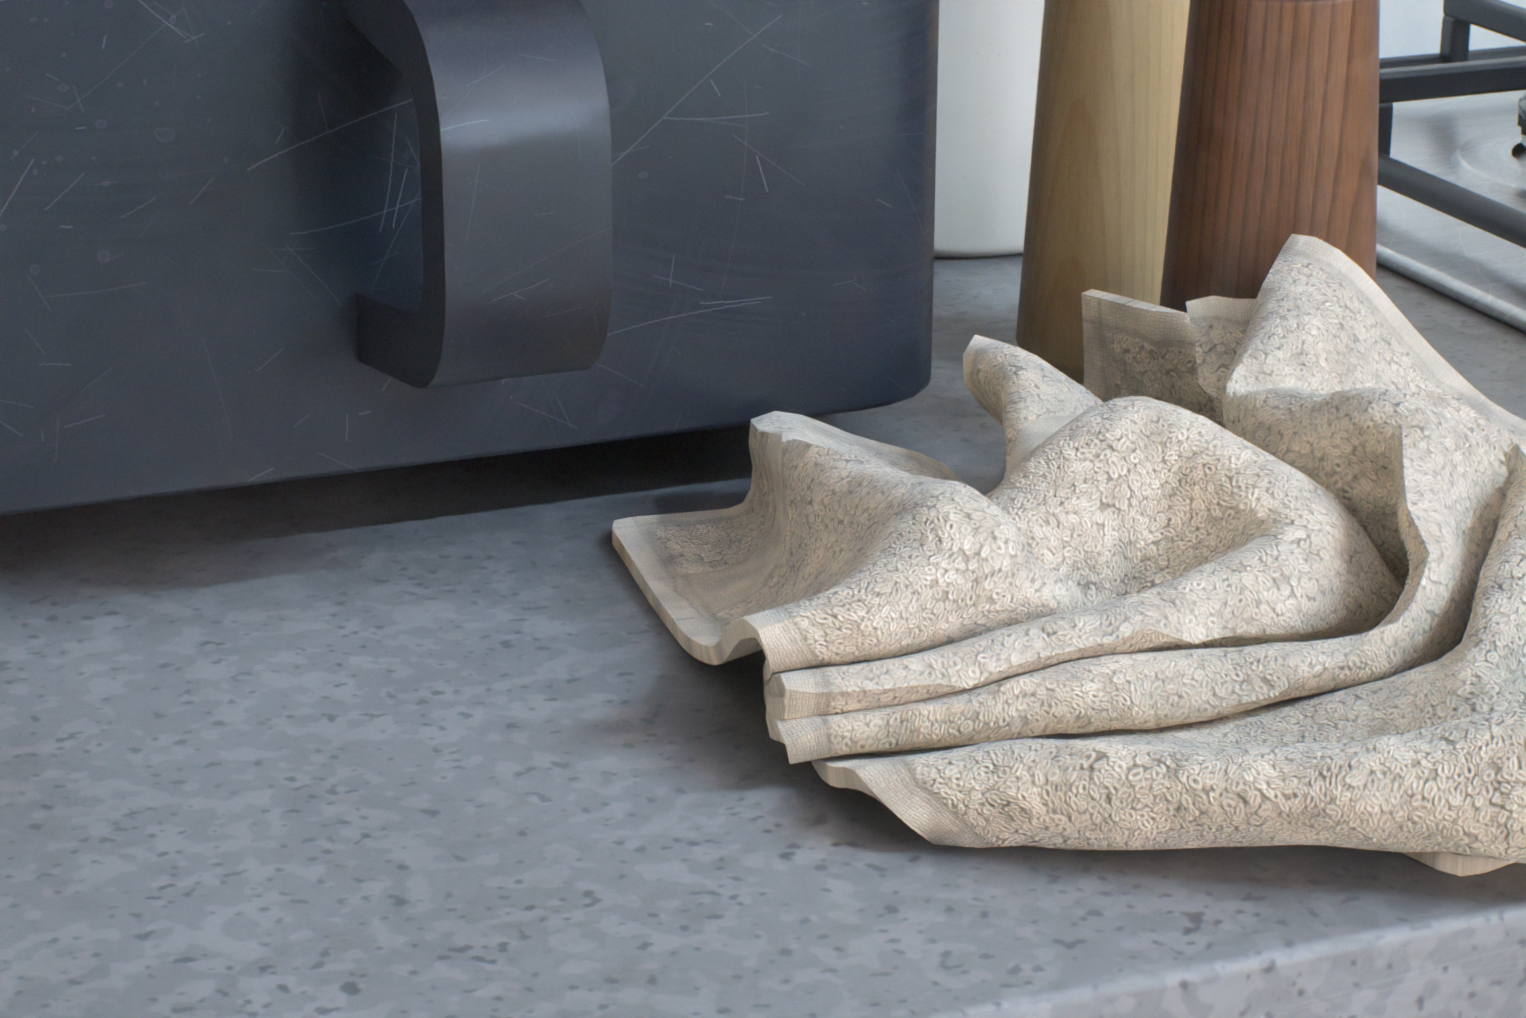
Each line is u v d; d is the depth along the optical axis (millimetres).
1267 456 706
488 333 707
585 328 716
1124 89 886
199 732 691
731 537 786
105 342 747
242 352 760
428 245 706
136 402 754
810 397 817
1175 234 832
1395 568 719
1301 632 688
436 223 698
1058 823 629
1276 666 666
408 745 686
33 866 633
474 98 690
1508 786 610
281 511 815
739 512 801
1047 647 665
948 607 674
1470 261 1007
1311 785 615
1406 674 661
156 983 590
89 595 763
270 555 787
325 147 752
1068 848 638
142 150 737
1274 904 621
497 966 596
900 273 819
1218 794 619
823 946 604
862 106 798
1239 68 806
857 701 662
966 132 1012
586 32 703
